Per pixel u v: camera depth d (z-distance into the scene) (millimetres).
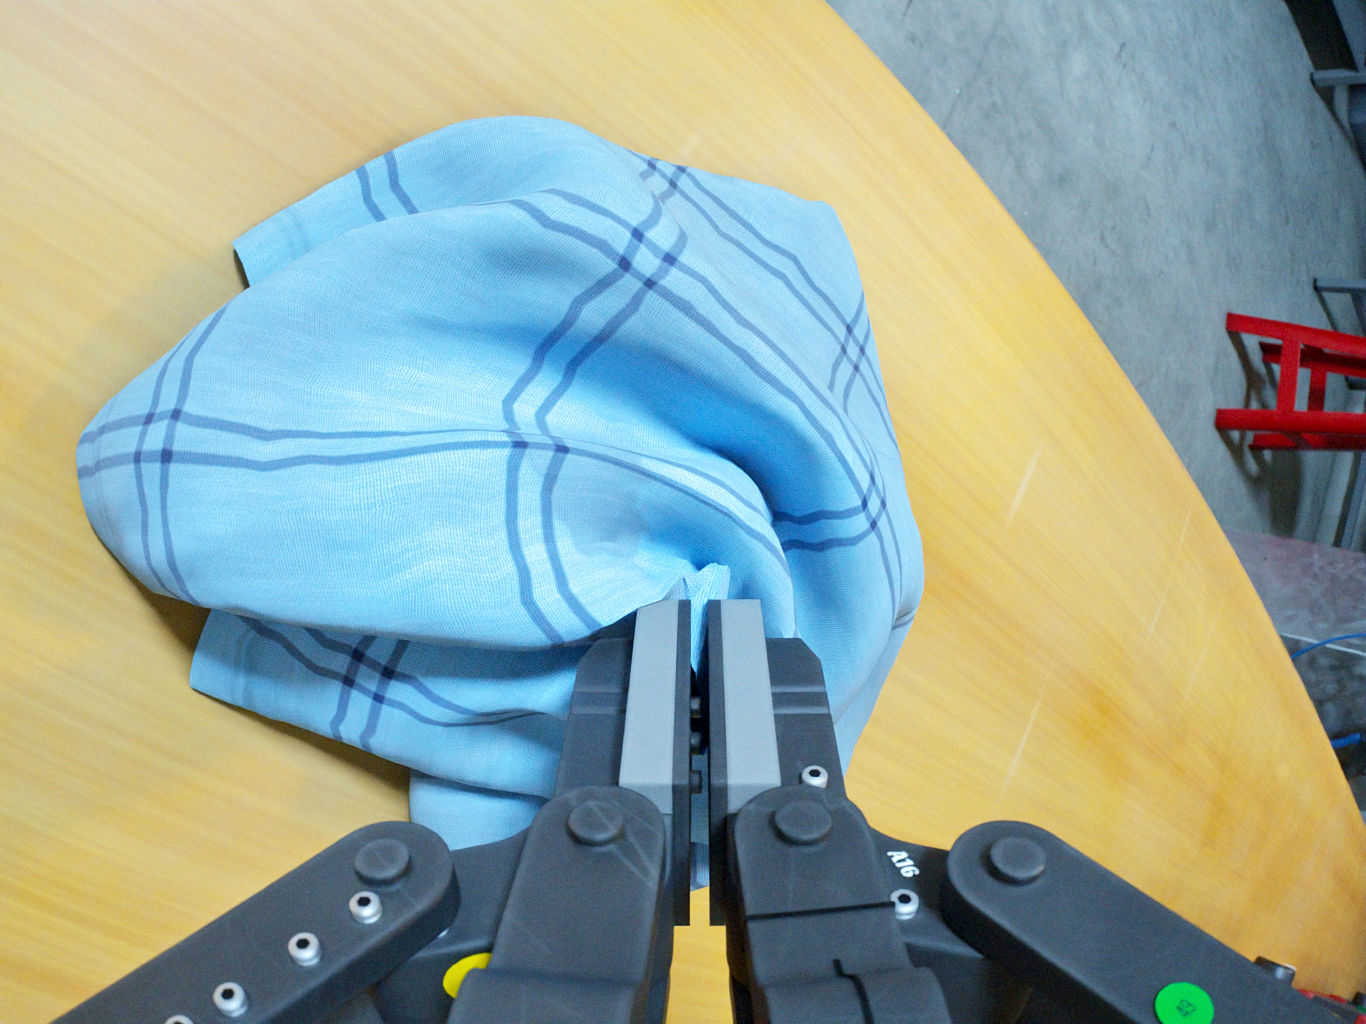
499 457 108
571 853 75
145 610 125
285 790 141
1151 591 288
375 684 123
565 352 124
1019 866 70
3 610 111
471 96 140
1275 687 390
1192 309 1787
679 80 161
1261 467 2129
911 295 202
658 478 114
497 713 125
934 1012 54
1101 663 275
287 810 141
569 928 67
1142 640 290
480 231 111
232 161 121
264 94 121
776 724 98
